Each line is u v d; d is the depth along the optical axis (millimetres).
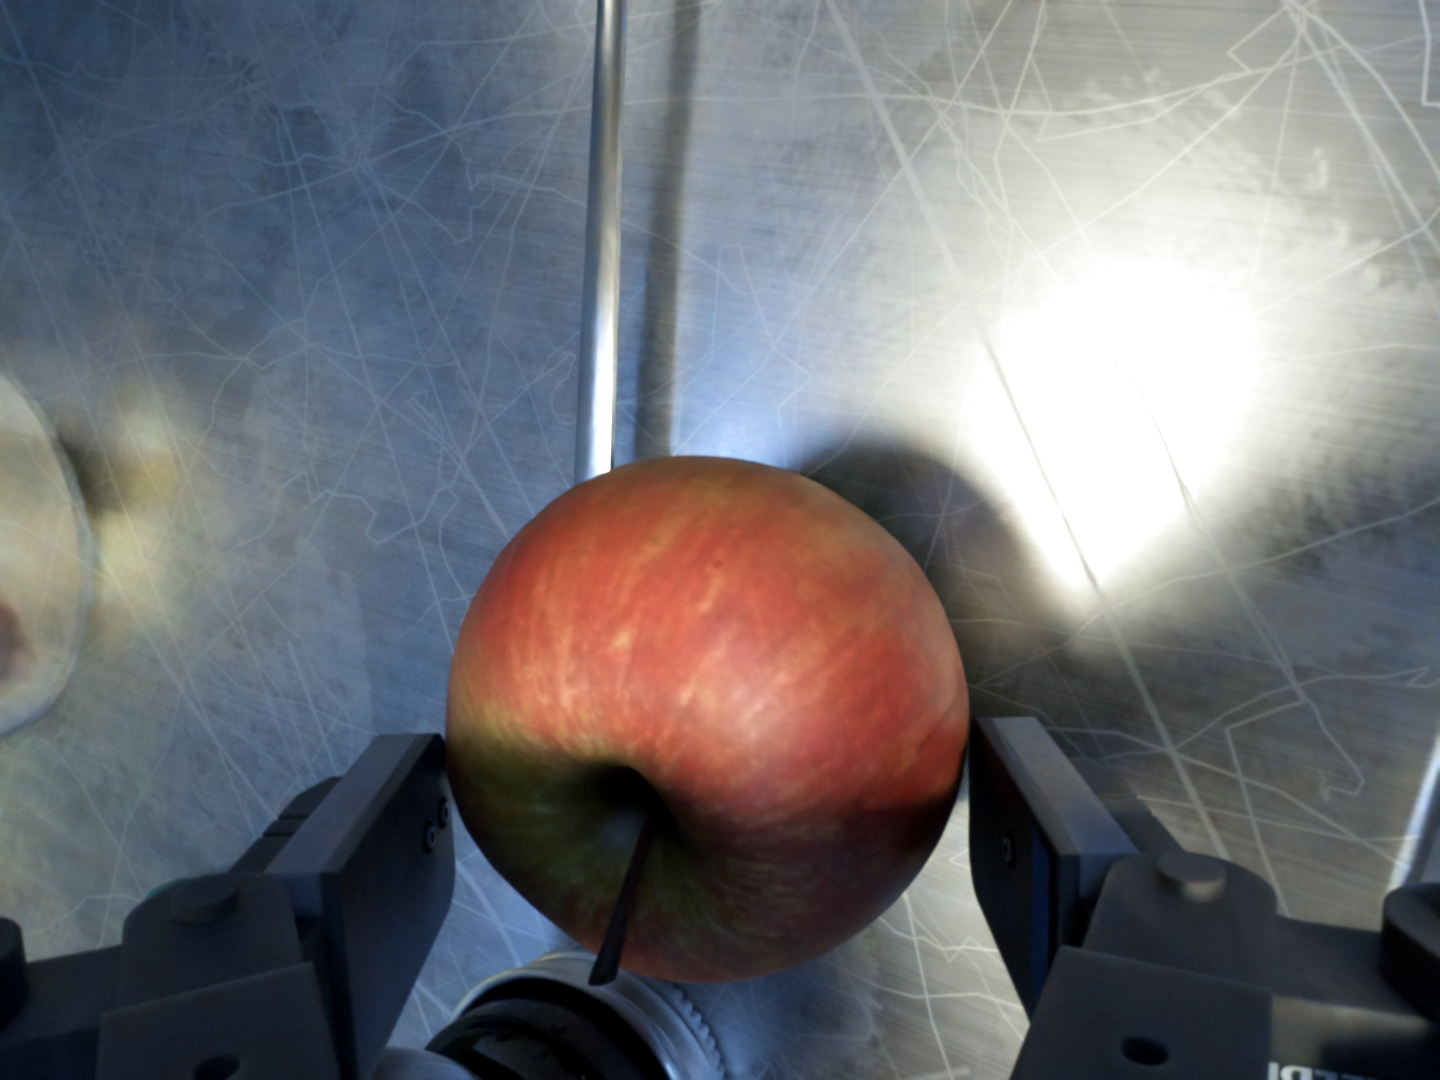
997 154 150
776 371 166
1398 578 135
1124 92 143
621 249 176
